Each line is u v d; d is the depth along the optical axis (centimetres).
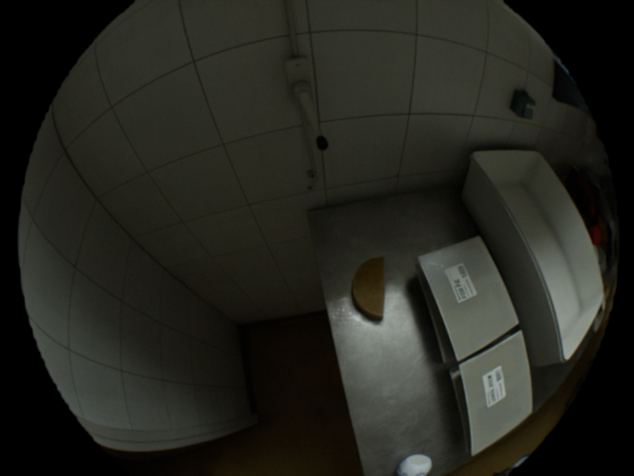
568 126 46.2
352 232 62.4
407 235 60.7
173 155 44.7
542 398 29.6
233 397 102.9
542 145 57.6
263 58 33.0
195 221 63.5
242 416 102.9
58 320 22.7
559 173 74.1
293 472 98.0
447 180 69.0
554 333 28.9
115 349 41.1
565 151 59.9
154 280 70.8
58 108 16.5
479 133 53.6
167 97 33.3
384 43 32.9
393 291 53.5
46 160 20.1
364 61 36.3
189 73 31.1
